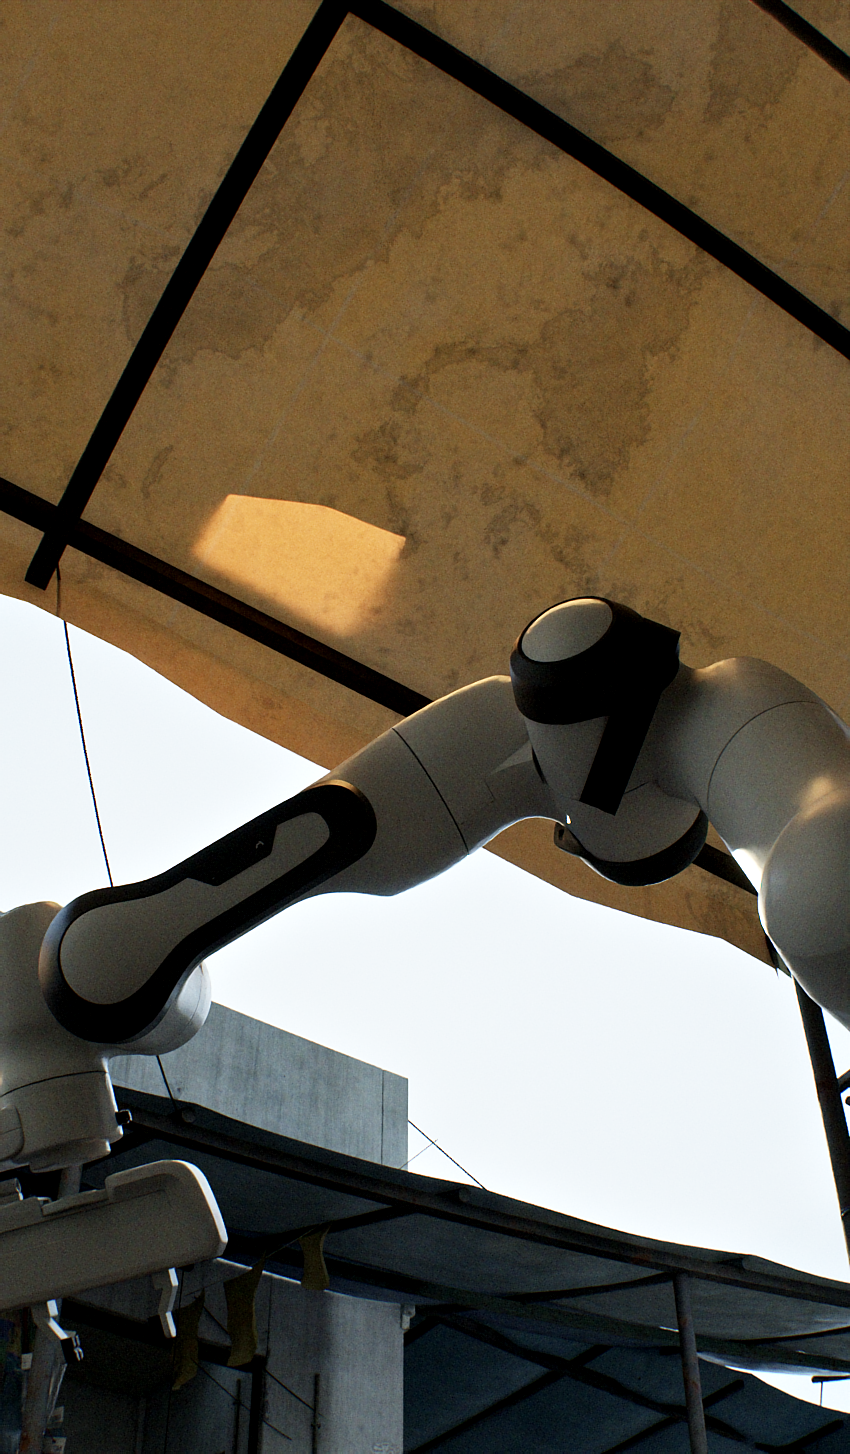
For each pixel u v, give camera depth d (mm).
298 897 939
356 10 1935
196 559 2332
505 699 1014
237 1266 5017
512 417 2251
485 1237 3768
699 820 989
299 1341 4949
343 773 985
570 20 1980
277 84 1933
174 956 899
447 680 2492
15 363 2105
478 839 1015
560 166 2115
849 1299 4090
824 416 2343
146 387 2192
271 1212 3845
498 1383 5899
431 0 1959
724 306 2248
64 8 1858
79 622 2264
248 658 2426
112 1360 6236
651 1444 6287
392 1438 4881
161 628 2373
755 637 2516
